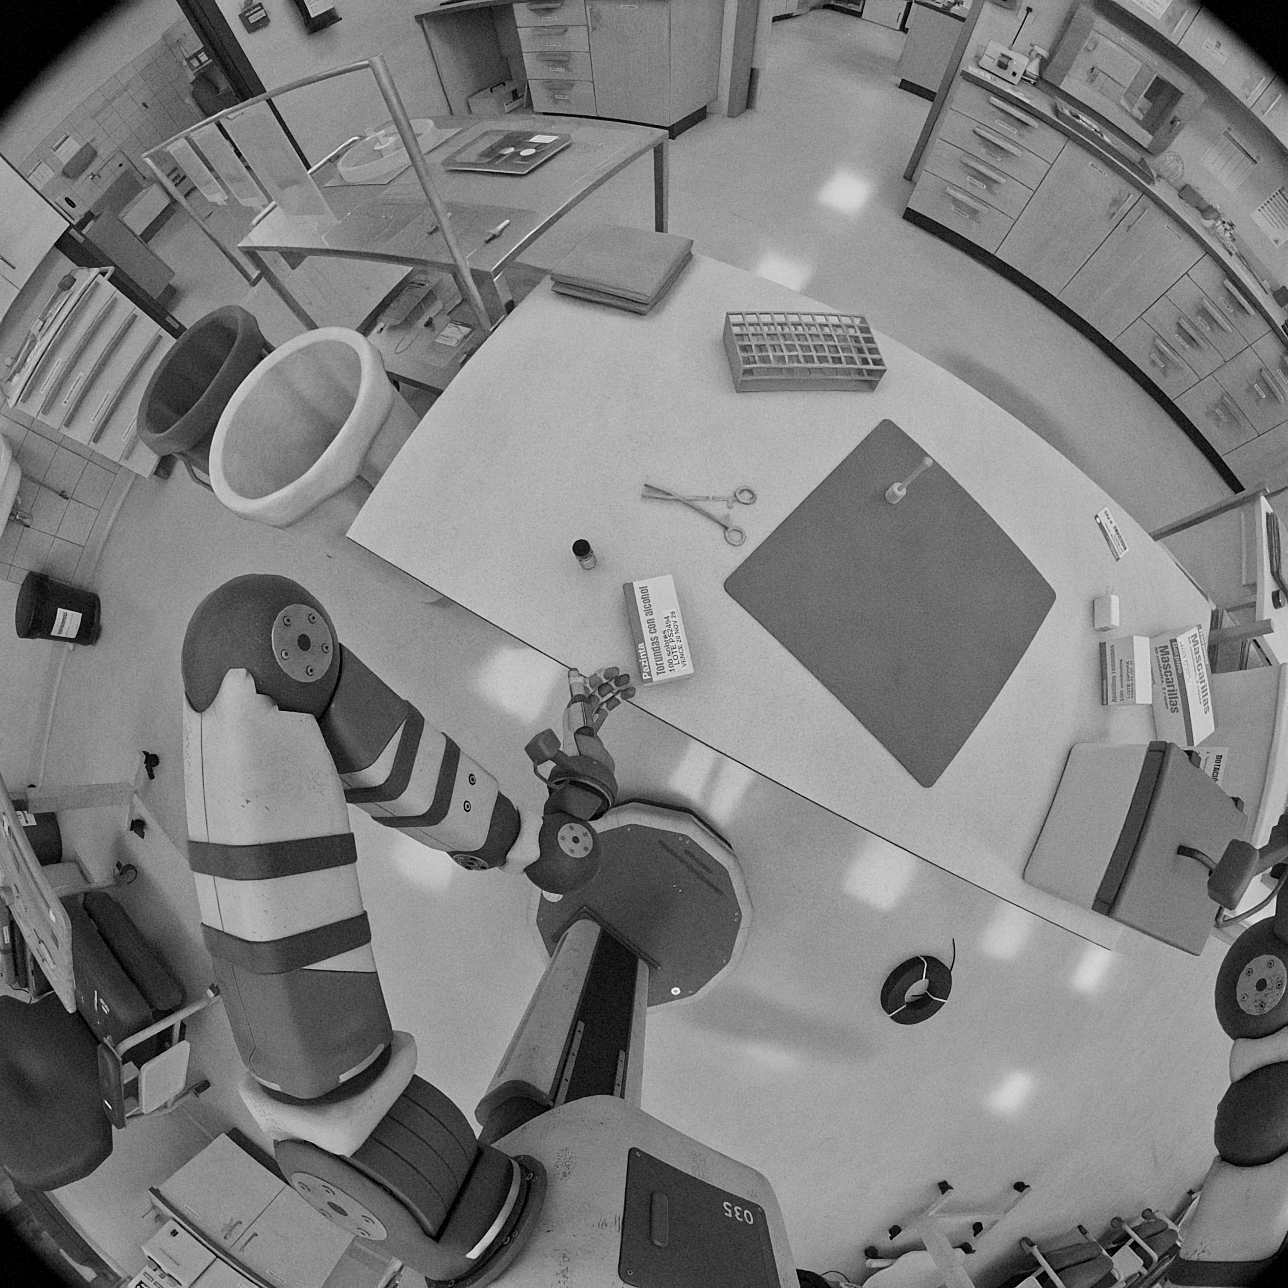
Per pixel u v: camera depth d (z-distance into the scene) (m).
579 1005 0.682
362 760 0.245
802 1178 1.136
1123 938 1.207
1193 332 0.957
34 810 0.720
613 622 0.594
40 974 0.652
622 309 0.647
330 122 1.126
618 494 0.611
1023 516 0.606
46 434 0.874
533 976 1.250
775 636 0.587
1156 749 0.402
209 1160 0.822
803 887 1.272
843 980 1.236
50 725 1.344
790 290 0.651
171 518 1.433
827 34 1.997
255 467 0.714
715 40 1.138
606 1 0.809
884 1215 1.084
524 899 1.277
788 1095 1.190
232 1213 0.651
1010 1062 1.169
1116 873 0.386
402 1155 0.150
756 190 1.567
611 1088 0.534
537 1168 0.193
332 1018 0.163
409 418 0.807
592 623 0.594
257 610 0.183
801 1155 1.152
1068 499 0.609
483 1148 0.205
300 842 0.181
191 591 1.393
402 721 0.280
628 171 1.591
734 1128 1.176
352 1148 0.132
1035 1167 1.069
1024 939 1.230
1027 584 0.591
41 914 0.489
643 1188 0.215
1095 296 1.232
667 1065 1.212
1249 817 0.396
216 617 0.172
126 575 1.413
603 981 0.806
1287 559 0.458
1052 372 1.457
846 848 1.282
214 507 1.429
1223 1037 1.061
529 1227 0.144
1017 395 1.438
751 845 1.288
